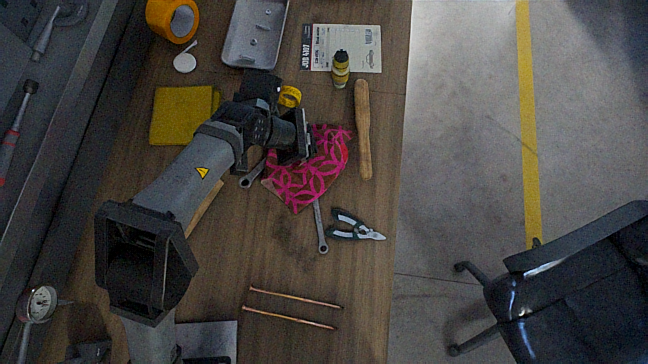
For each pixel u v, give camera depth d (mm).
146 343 444
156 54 889
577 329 1047
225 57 858
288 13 932
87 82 745
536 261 1018
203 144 459
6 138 488
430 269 1603
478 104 1873
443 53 1973
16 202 461
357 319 697
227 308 701
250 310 689
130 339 448
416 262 1613
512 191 1723
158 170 792
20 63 398
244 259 732
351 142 817
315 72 875
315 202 765
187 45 898
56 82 537
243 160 660
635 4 2093
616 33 2025
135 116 834
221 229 751
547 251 994
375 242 745
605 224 981
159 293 377
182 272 407
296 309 702
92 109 769
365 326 693
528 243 1643
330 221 758
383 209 767
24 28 554
